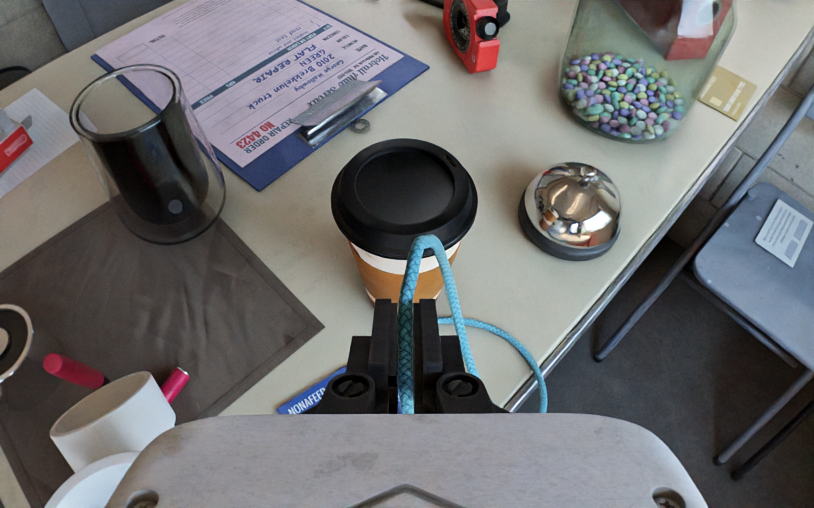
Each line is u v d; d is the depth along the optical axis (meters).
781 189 1.213
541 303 0.383
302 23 0.568
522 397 0.344
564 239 0.387
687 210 1.470
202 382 0.340
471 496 0.076
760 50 0.592
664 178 0.459
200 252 0.398
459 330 0.254
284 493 0.076
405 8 0.600
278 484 0.078
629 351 1.366
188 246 0.400
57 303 0.368
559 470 0.081
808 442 1.227
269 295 0.379
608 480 0.079
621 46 0.574
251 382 0.341
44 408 0.323
